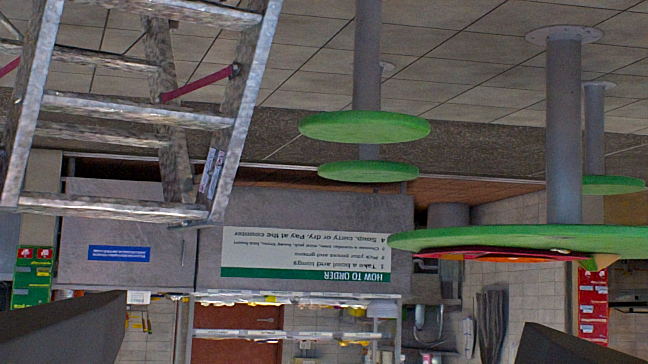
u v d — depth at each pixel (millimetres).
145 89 3646
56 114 4155
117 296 143
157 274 5293
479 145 4642
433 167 5351
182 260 5297
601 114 3365
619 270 9813
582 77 3310
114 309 141
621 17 2655
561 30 2758
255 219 5475
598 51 2990
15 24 2860
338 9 2641
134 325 8588
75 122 4321
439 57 3099
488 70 3246
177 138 2246
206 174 2072
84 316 127
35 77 1791
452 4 2577
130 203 1973
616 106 3740
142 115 1924
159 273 5297
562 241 2466
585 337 5578
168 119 1957
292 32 2865
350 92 3611
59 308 129
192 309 5465
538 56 3061
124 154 5166
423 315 7645
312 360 8812
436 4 2580
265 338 5680
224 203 2037
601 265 2851
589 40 2851
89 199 1934
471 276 7051
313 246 5528
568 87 2754
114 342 145
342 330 9027
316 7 2629
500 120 4051
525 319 6216
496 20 2705
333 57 3130
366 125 2323
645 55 3023
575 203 2697
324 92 3621
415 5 2592
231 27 2003
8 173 1822
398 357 5702
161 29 2417
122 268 5255
